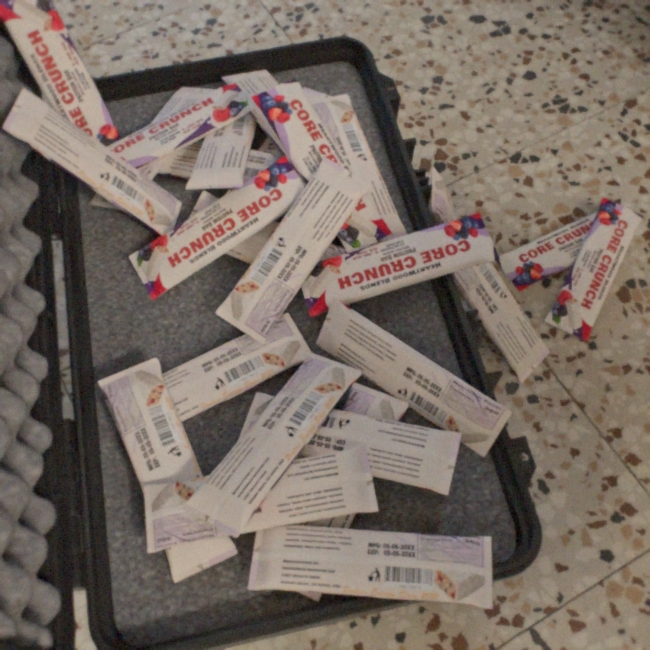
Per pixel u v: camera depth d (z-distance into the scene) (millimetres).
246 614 491
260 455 491
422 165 829
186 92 693
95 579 488
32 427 501
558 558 629
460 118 861
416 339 583
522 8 945
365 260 582
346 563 473
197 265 599
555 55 905
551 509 648
